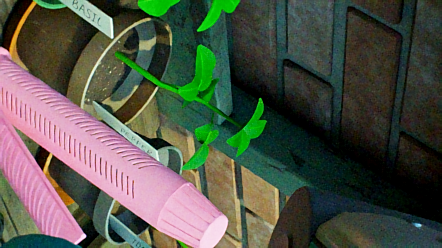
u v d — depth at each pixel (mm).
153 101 1186
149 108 1187
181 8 1012
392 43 949
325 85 1079
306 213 135
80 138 523
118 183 512
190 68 1089
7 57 564
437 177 1057
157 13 685
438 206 1104
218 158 1383
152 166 512
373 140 1090
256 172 1159
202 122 1161
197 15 1001
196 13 999
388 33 943
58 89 885
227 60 1070
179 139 1420
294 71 1095
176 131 1408
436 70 928
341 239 121
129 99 953
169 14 1037
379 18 944
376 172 1133
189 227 497
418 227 126
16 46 913
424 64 934
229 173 1393
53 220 493
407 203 1073
